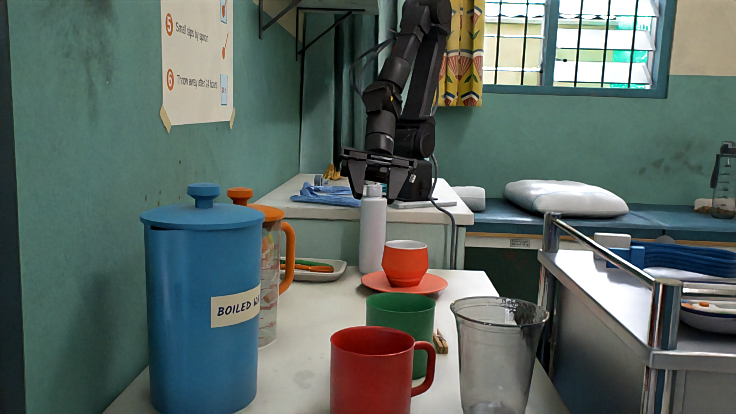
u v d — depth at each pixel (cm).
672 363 52.2
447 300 107.0
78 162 59.0
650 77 283.9
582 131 280.9
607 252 66.3
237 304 62.5
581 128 280.8
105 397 66.9
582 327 78.6
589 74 285.7
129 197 70.9
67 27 56.2
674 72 275.9
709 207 255.3
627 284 73.3
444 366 78.6
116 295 68.5
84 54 59.4
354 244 132.8
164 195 82.0
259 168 142.1
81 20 58.6
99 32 62.3
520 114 280.8
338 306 101.6
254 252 63.7
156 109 78.1
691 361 52.1
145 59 74.0
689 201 283.8
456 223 130.8
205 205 64.1
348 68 207.3
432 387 72.4
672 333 52.2
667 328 52.1
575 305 81.8
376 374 59.5
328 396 69.2
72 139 57.7
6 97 47.5
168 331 60.7
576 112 279.8
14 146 49.0
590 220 226.5
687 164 281.4
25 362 51.6
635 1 284.8
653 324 52.8
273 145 158.4
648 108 278.5
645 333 56.4
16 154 49.2
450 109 281.5
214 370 62.2
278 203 135.2
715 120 278.3
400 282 108.6
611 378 68.3
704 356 52.0
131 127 70.7
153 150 77.6
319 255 133.4
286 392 69.8
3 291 48.1
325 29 200.3
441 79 268.0
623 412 64.6
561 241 224.4
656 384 52.9
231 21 112.2
